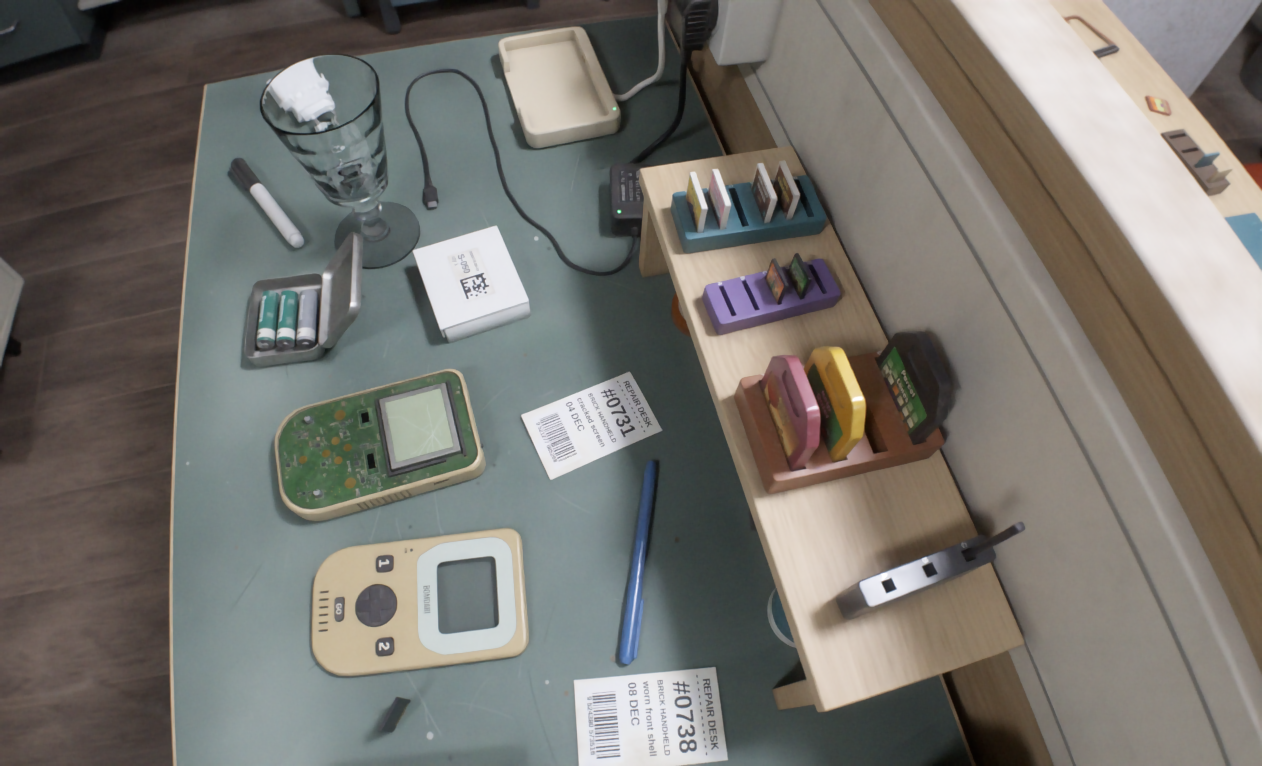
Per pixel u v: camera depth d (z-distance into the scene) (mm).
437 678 451
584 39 723
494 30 1922
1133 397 289
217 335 563
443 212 633
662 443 536
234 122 680
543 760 431
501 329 578
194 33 1894
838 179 488
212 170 648
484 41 749
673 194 482
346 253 561
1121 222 266
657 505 513
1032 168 321
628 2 2007
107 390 1355
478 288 567
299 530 492
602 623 472
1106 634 312
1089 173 277
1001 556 387
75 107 1744
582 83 709
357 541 490
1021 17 327
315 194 638
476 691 448
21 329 1413
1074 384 308
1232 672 242
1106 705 317
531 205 641
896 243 433
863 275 481
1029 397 341
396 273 599
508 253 585
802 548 386
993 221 342
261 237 612
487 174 657
